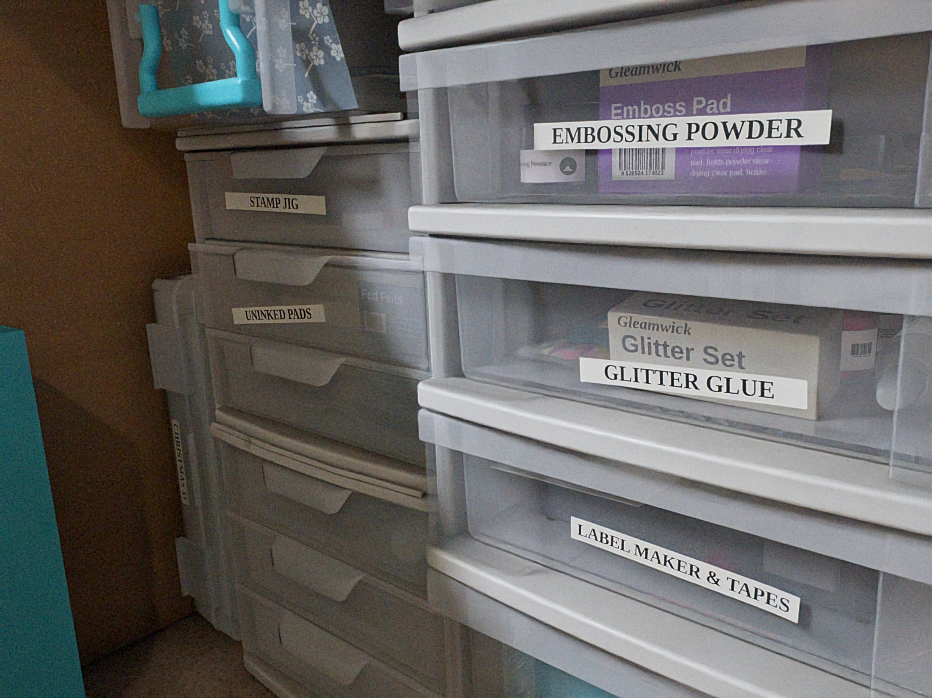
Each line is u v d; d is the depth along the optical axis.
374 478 0.537
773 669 0.354
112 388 0.720
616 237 0.340
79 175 0.676
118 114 0.693
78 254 0.683
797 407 0.328
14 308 0.652
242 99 0.456
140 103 0.535
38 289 0.663
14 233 0.644
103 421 0.718
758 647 0.369
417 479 0.516
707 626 0.386
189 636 0.781
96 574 0.733
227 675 0.720
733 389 0.345
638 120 0.349
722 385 0.348
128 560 0.754
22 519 0.547
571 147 0.374
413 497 0.517
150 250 0.730
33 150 0.647
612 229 0.341
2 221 0.637
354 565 0.595
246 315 0.604
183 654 0.753
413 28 0.399
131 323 0.726
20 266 0.651
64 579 0.576
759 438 0.350
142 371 0.739
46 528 0.561
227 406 0.676
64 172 0.666
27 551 0.553
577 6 0.331
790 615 0.349
